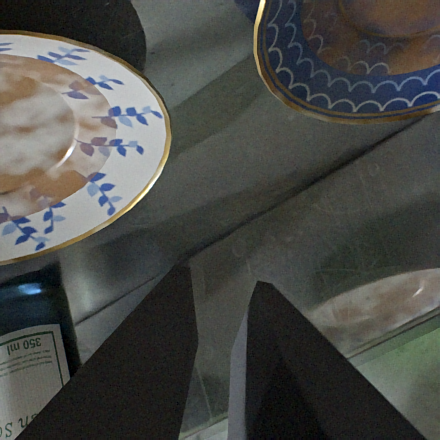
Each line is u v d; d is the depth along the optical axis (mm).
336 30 315
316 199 422
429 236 383
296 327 74
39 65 284
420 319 377
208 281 448
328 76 330
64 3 279
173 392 58
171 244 445
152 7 292
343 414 61
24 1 274
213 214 429
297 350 70
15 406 400
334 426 59
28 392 402
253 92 350
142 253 444
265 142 385
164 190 397
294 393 64
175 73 325
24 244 367
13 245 366
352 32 321
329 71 328
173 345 65
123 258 444
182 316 71
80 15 286
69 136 330
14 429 396
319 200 421
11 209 355
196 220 430
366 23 320
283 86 317
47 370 408
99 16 288
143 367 61
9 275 426
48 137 327
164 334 67
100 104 310
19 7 275
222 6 301
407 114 356
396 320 382
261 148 388
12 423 397
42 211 359
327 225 415
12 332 417
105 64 281
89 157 339
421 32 334
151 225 422
